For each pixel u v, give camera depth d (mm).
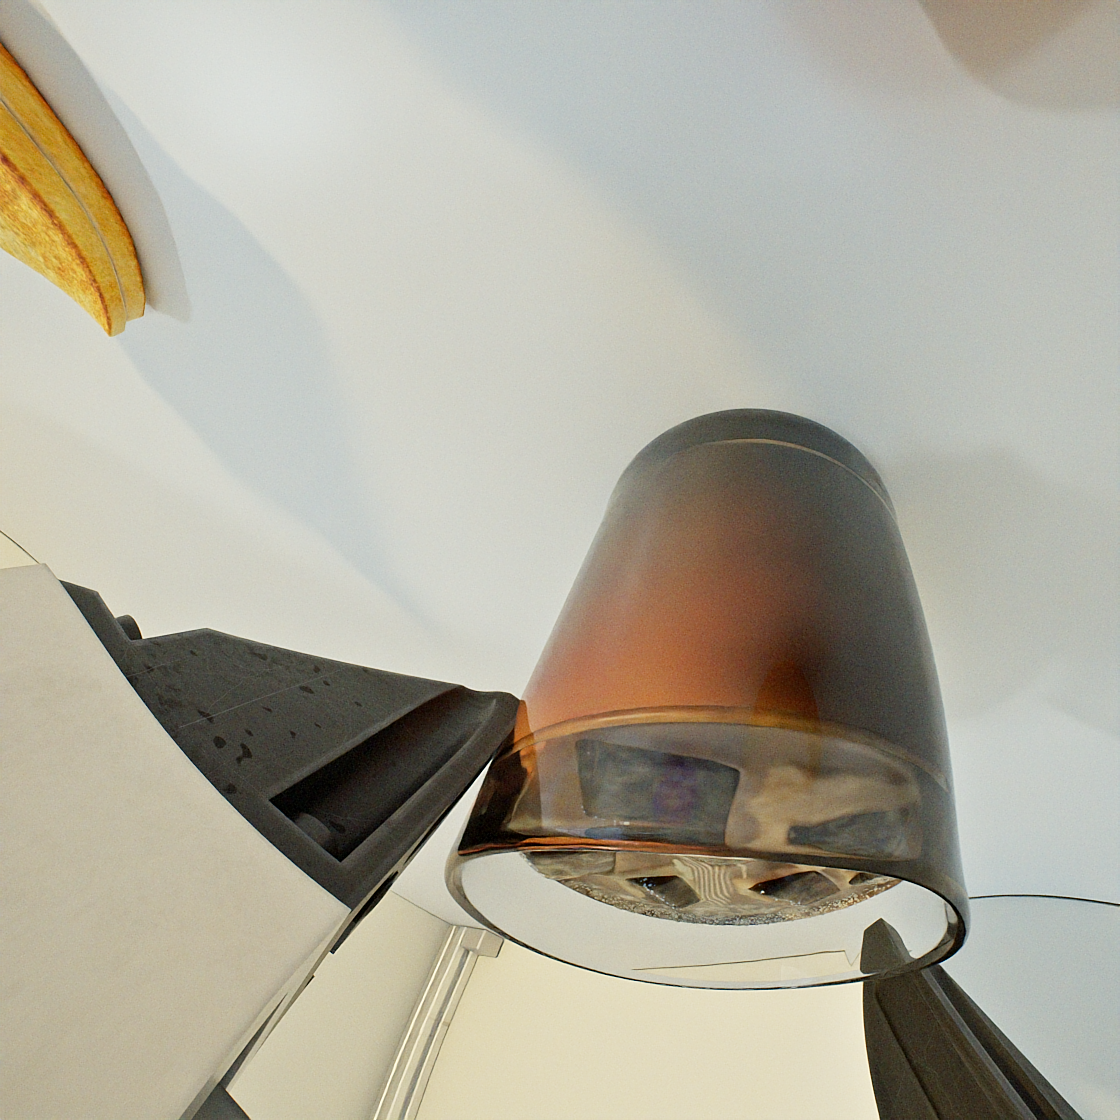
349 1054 360
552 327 132
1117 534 111
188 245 137
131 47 107
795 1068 239
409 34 91
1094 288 85
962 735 171
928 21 72
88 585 323
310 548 203
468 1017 413
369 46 94
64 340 178
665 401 135
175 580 256
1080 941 210
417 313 138
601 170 105
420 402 154
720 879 89
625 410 140
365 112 104
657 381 133
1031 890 226
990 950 225
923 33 73
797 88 81
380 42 93
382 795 57
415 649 220
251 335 154
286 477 185
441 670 223
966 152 79
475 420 153
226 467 192
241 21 97
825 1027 245
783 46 78
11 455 253
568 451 151
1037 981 210
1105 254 82
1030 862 211
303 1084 332
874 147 84
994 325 96
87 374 187
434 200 118
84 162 126
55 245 125
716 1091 252
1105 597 122
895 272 99
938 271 95
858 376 117
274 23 96
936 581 140
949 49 73
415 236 125
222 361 163
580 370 137
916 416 117
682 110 91
